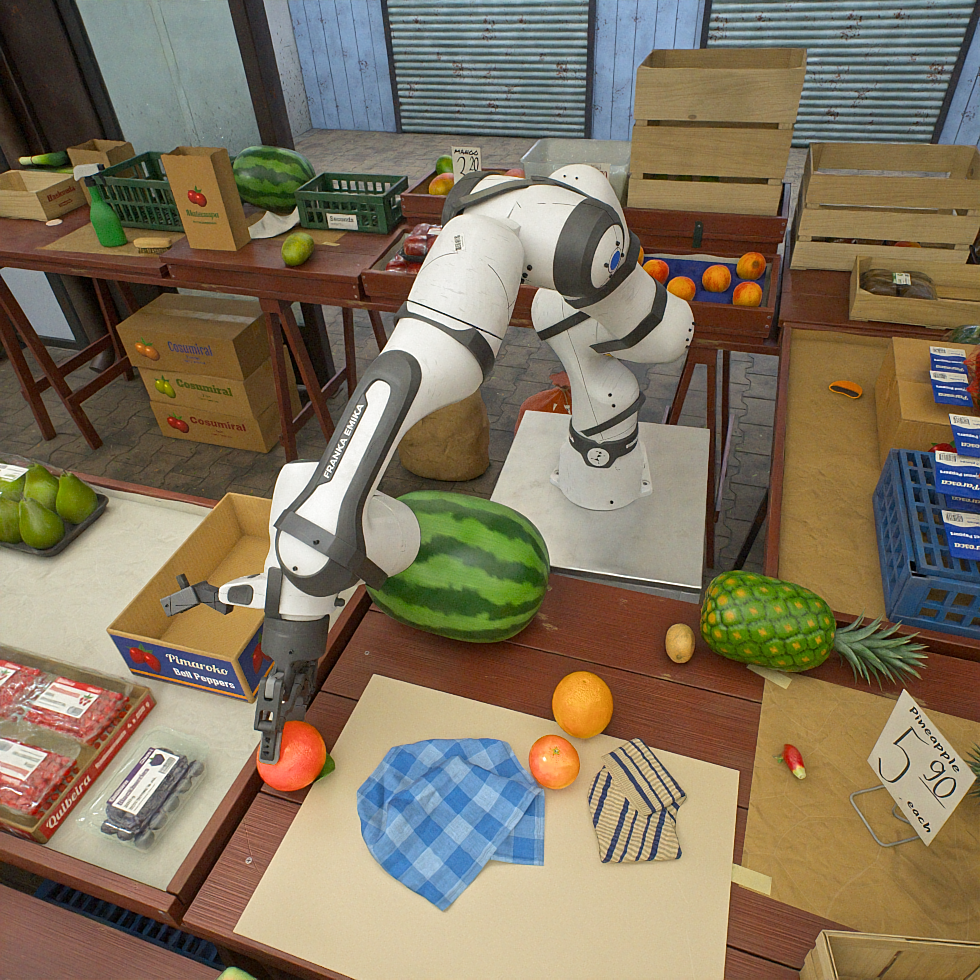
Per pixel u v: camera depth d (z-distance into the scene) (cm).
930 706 93.7
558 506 130.7
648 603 108.8
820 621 92.3
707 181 199.7
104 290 316.4
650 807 83.5
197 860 82.1
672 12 550.2
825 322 172.5
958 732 90.8
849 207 208.7
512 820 83.1
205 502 130.1
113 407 328.4
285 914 78.0
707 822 83.3
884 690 95.7
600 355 117.1
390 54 627.5
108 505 135.6
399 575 94.9
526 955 74.0
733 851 81.0
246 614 112.7
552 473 136.5
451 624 95.7
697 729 92.5
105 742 93.6
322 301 215.9
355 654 104.0
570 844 82.1
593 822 83.1
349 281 207.5
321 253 220.0
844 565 115.6
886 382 142.6
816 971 67.3
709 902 77.0
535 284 82.6
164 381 288.9
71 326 351.9
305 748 85.2
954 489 99.0
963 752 88.8
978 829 81.8
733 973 72.2
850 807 84.2
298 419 270.6
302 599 82.6
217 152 211.5
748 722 93.0
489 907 77.5
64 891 158.7
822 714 93.4
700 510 128.1
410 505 98.6
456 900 78.2
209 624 111.5
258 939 76.3
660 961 73.1
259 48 243.2
